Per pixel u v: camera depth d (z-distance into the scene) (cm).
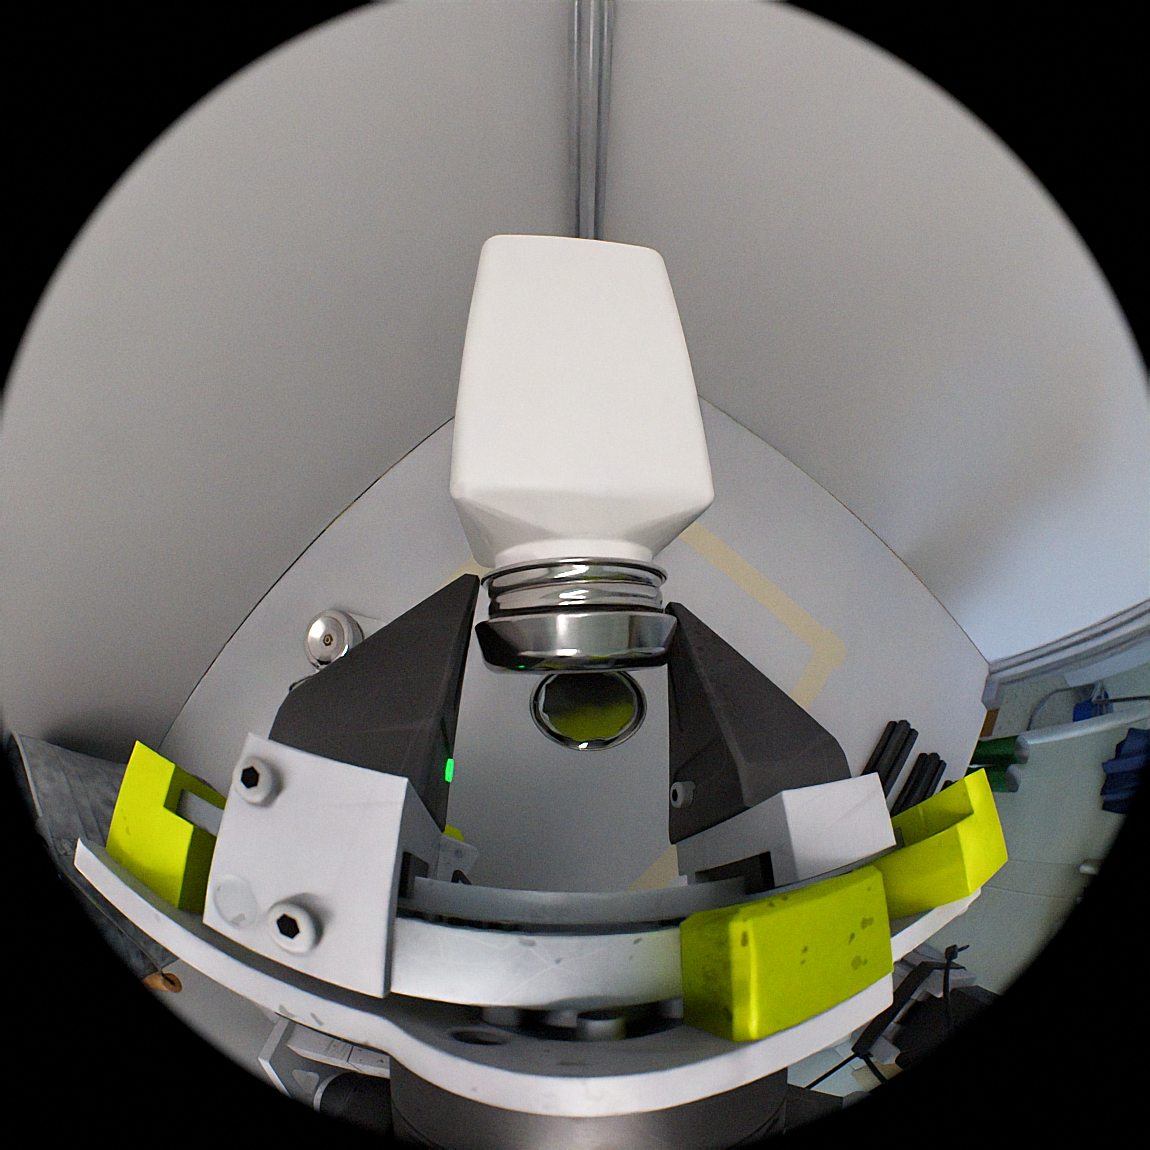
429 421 43.1
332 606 36.9
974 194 7.7
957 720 31.5
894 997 8.1
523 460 7.3
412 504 41.3
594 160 25.7
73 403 8.5
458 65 11.2
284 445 29.0
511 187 26.0
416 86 11.4
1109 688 69.9
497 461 7.2
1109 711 65.3
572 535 7.9
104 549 15.9
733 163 20.1
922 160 8.8
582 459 7.5
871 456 34.2
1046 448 15.8
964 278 13.9
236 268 14.6
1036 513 19.7
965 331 17.1
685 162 22.6
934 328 19.4
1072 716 92.0
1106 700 48.8
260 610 36.5
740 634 36.3
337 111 9.8
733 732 6.5
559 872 28.3
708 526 40.4
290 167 11.5
